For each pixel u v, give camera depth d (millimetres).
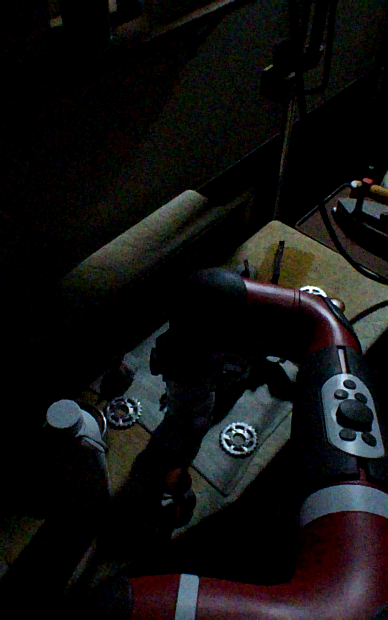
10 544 964
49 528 982
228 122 1372
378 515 439
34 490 1026
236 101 1353
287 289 693
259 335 674
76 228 1159
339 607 369
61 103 971
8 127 916
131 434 1099
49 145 998
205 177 1418
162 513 1004
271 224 1491
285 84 1253
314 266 1396
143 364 1202
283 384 1176
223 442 1086
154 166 1246
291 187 1819
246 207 1424
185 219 1236
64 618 1175
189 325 673
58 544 965
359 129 1993
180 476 949
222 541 1279
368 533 422
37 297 1177
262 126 1498
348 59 1668
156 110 1159
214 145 1377
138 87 1088
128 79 1058
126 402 1138
